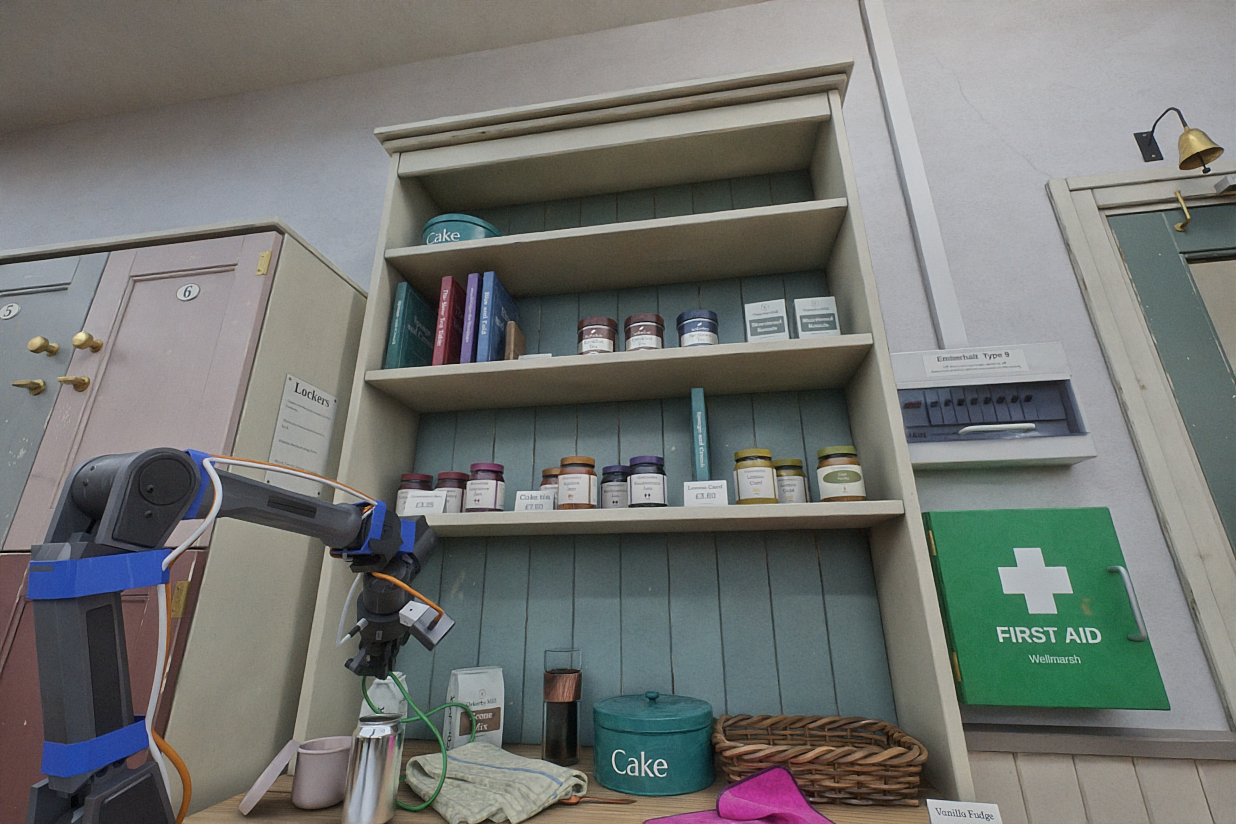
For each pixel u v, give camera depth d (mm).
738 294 1304
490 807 714
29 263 1101
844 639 1025
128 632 800
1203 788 908
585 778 827
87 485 457
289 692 973
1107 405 1166
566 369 1077
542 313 1380
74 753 409
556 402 1270
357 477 1088
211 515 472
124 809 414
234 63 1926
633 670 1069
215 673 832
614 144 1224
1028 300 1271
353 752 710
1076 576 959
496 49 1875
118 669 436
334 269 1168
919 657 848
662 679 1055
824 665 1016
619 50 1772
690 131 1198
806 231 1148
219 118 2006
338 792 765
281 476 983
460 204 1515
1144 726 978
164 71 1954
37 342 980
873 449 1011
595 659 1087
